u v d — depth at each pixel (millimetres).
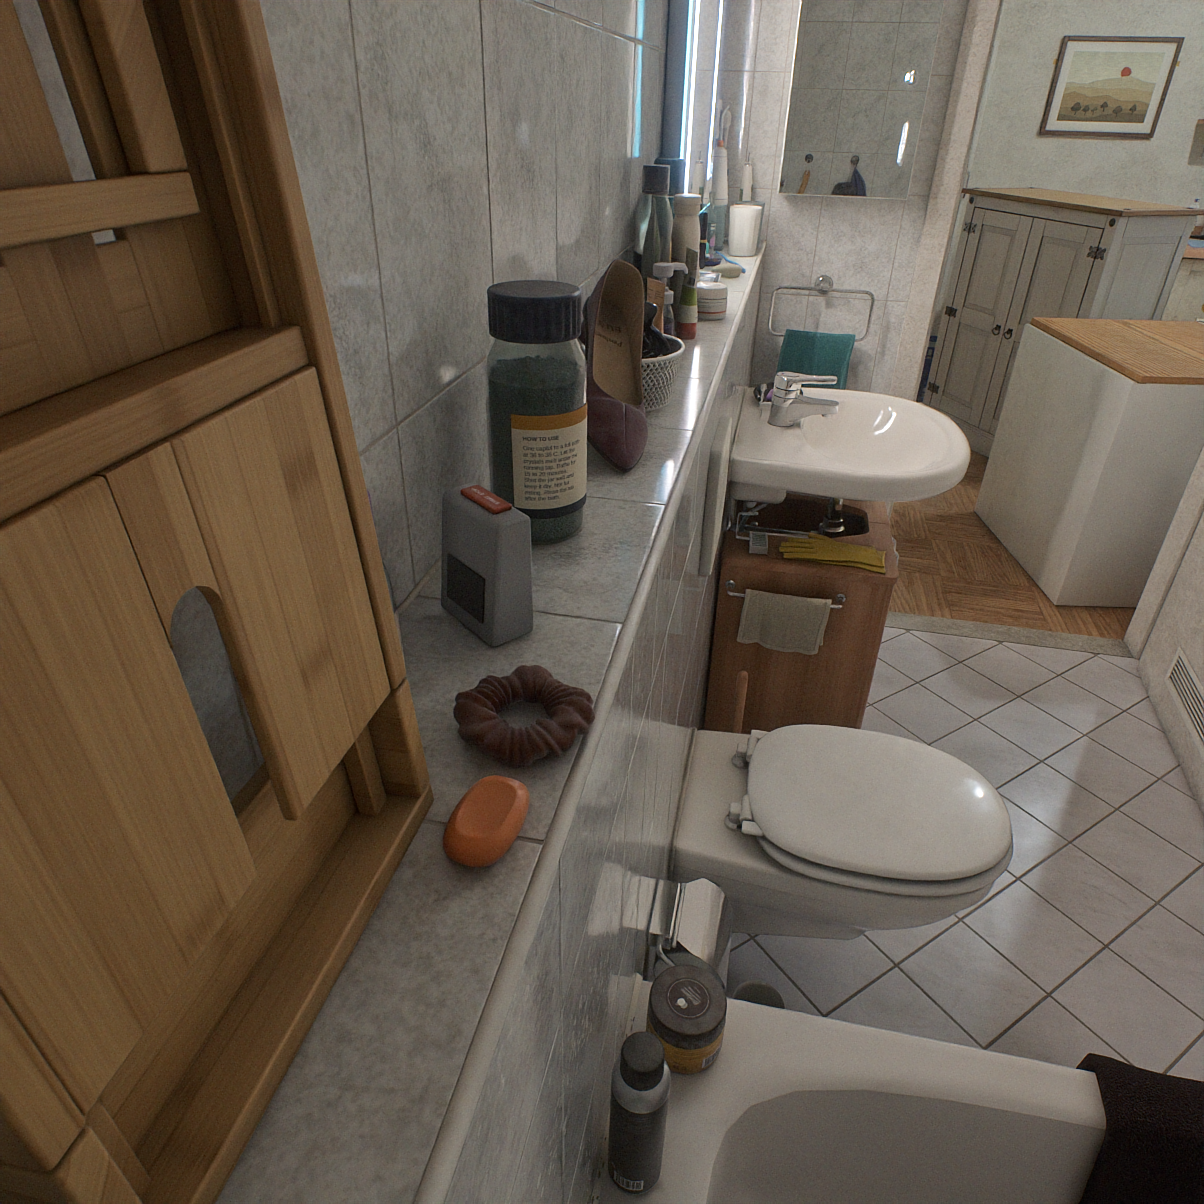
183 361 247
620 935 736
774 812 1356
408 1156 278
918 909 1291
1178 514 2397
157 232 251
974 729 2244
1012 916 1726
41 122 211
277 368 275
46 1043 198
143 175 235
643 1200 782
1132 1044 1495
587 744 458
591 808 479
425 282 549
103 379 233
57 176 216
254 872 275
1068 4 4176
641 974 1059
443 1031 316
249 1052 292
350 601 326
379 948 346
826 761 1459
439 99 535
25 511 188
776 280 2206
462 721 457
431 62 518
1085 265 3366
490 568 510
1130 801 2023
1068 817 1972
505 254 694
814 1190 920
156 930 232
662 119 1350
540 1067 421
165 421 227
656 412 950
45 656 192
